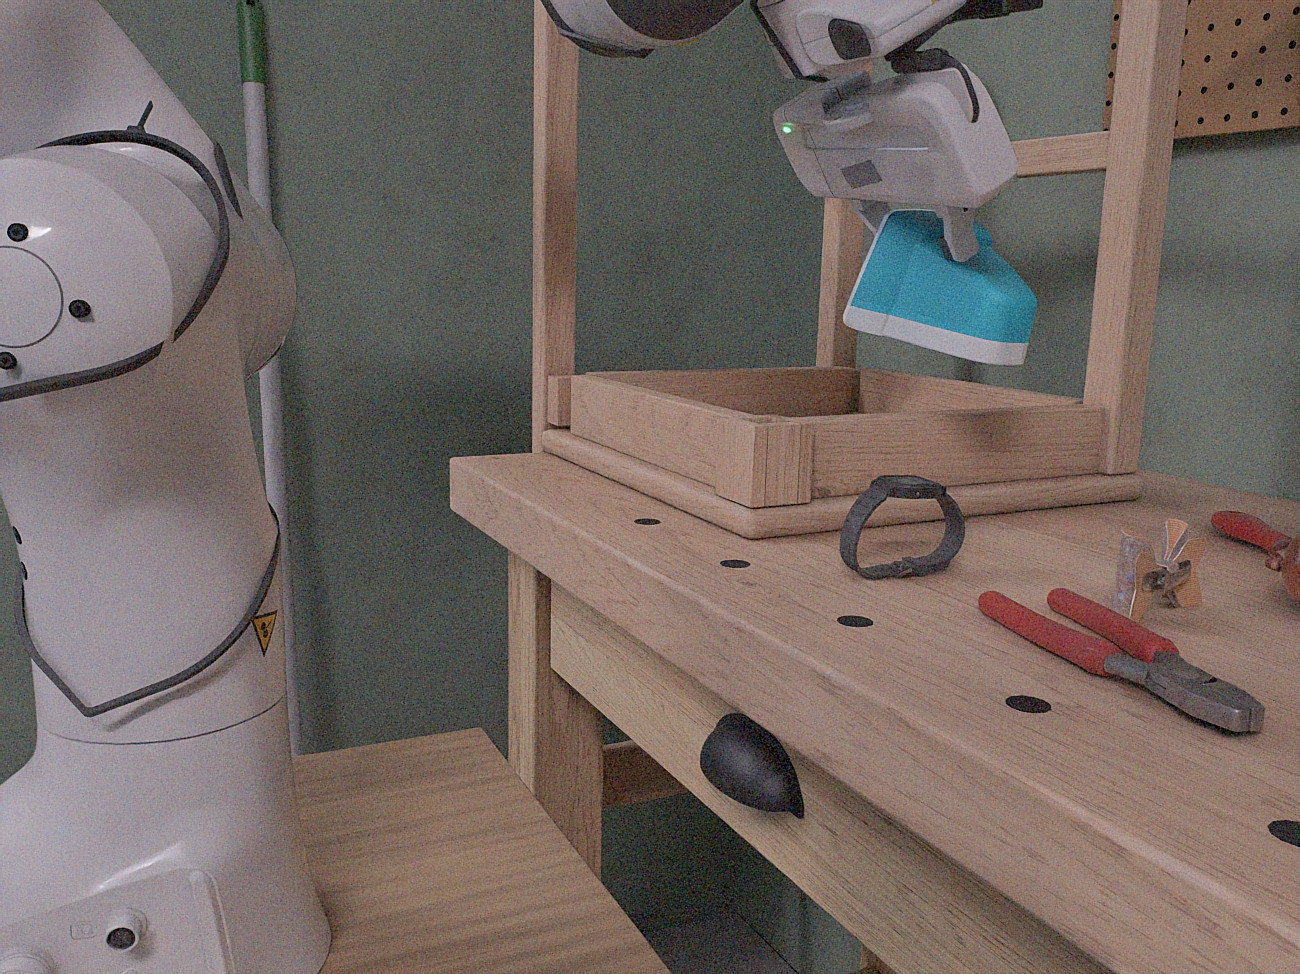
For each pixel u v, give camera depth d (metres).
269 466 1.278
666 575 0.647
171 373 0.406
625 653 0.831
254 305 0.474
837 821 0.598
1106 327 0.873
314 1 1.280
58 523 0.444
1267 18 0.889
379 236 1.363
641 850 1.713
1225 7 0.920
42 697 0.484
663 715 0.780
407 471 1.434
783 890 1.680
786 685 0.532
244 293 0.456
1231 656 0.532
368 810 0.710
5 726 1.273
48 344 0.372
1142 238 0.849
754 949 1.712
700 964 1.672
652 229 1.528
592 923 0.594
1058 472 0.868
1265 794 0.389
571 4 0.673
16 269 0.364
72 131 0.482
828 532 0.763
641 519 0.786
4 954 0.462
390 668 1.473
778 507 0.740
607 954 0.568
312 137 1.307
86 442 0.409
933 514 0.798
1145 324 0.868
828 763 0.505
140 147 0.490
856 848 0.584
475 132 1.393
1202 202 0.977
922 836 0.449
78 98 0.476
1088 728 0.443
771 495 0.733
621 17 0.613
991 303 0.701
